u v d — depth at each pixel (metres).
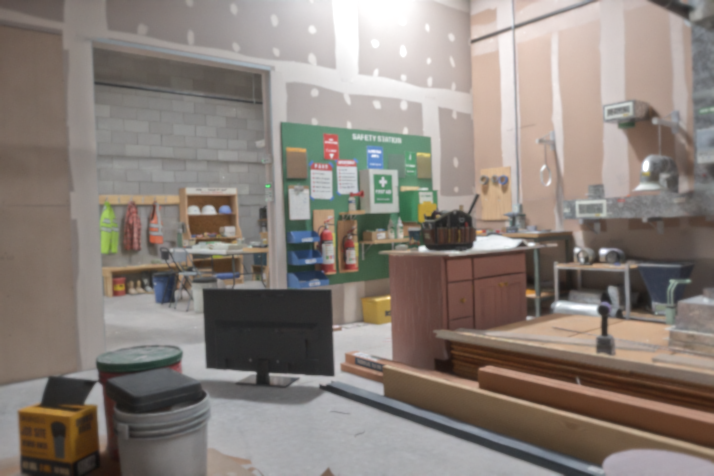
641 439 2.113
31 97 3.901
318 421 2.907
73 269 4.067
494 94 6.682
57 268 4.001
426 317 3.717
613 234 5.641
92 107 4.151
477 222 6.959
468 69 6.886
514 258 4.057
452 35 6.700
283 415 3.018
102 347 4.190
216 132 10.157
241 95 10.478
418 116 6.329
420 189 6.135
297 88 5.300
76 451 1.952
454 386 2.835
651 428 2.145
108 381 1.924
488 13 6.698
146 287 9.123
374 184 5.681
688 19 4.894
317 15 5.450
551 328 3.603
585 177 5.846
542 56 6.169
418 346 3.786
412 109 6.269
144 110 9.341
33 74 3.909
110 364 2.053
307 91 5.372
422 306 3.741
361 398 3.171
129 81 9.188
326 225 5.355
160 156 9.509
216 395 3.420
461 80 6.802
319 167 5.442
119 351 2.284
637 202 5.164
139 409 1.741
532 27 6.249
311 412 3.051
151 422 1.737
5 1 3.803
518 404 2.539
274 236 5.182
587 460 2.288
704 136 4.661
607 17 5.593
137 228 9.109
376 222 5.907
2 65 3.792
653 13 5.256
